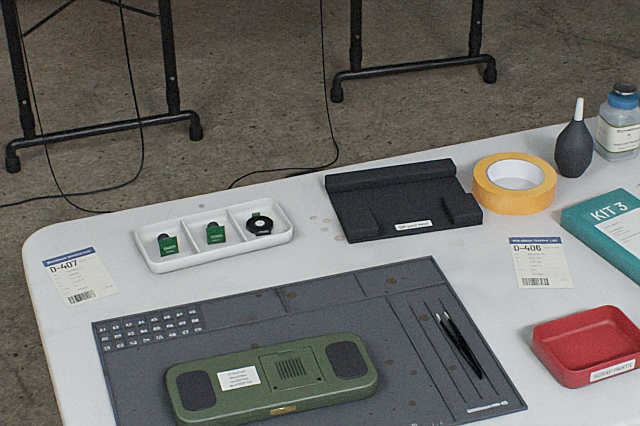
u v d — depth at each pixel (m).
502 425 1.405
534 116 3.391
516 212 1.732
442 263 1.648
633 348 1.503
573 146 1.767
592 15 3.882
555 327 1.511
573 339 1.518
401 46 3.727
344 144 3.283
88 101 3.476
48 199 3.086
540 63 3.633
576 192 1.780
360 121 3.377
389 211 1.736
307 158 3.229
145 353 1.505
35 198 3.082
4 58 3.685
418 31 3.805
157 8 3.948
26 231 2.978
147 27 3.842
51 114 3.420
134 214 1.745
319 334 1.530
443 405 1.428
